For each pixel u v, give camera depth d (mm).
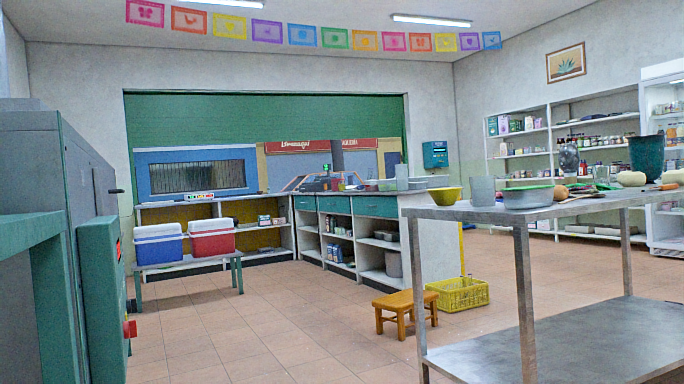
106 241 1014
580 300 3351
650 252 4588
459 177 8085
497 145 7202
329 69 6997
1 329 850
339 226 5281
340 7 5047
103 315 1011
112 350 1019
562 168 2509
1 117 851
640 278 3821
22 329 865
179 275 5451
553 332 2242
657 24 4890
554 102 5740
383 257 4503
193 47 6053
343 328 3140
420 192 3605
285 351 2797
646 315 2377
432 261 3691
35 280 791
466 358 2015
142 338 3266
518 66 6677
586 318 2402
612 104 5424
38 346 876
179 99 6215
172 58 6017
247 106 6619
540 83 6347
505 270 4498
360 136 7481
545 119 6322
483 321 3059
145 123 6047
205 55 6199
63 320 808
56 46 5452
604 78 5487
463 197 8068
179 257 4173
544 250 5366
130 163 5941
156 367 2702
